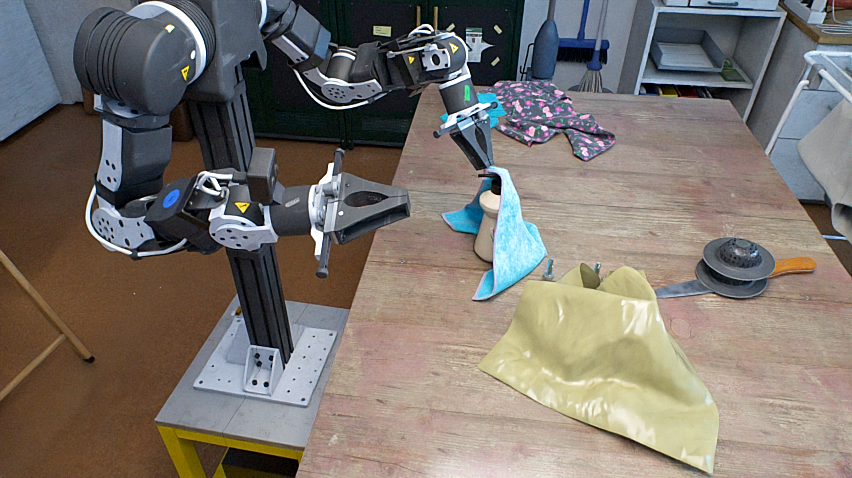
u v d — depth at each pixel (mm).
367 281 1028
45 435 1623
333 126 2861
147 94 644
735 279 995
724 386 847
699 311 970
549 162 1363
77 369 1809
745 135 1473
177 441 1140
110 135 694
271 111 2861
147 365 1822
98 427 1644
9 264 1640
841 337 924
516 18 2427
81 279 2145
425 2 2443
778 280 1032
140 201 719
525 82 1682
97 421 1659
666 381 810
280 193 638
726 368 874
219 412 1122
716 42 2697
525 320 912
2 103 2907
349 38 2583
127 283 2128
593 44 2740
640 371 822
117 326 1956
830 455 759
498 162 1362
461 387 845
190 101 840
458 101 953
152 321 1975
